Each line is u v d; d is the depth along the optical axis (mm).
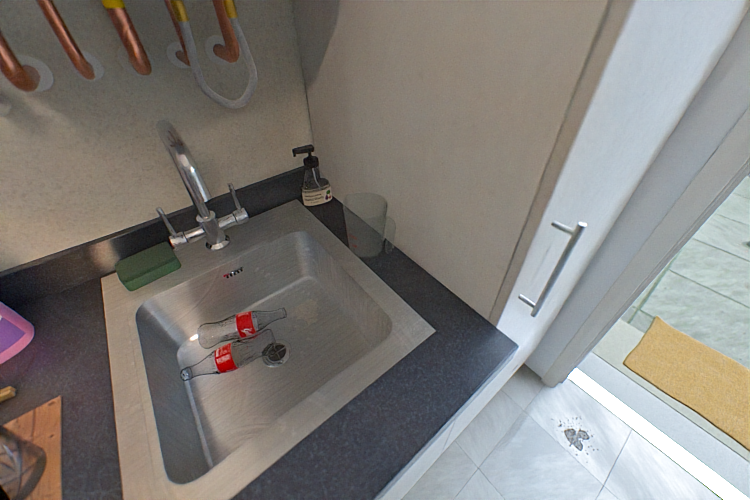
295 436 376
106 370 445
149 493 336
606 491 1035
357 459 359
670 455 1106
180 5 381
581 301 1022
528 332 818
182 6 383
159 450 367
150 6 465
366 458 360
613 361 1376
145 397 414
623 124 374
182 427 459
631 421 1190
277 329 659
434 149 444
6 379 437
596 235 719
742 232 2045
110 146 517
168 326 592
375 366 444
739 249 1921
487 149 373
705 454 1110
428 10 357
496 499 1021
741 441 1128
